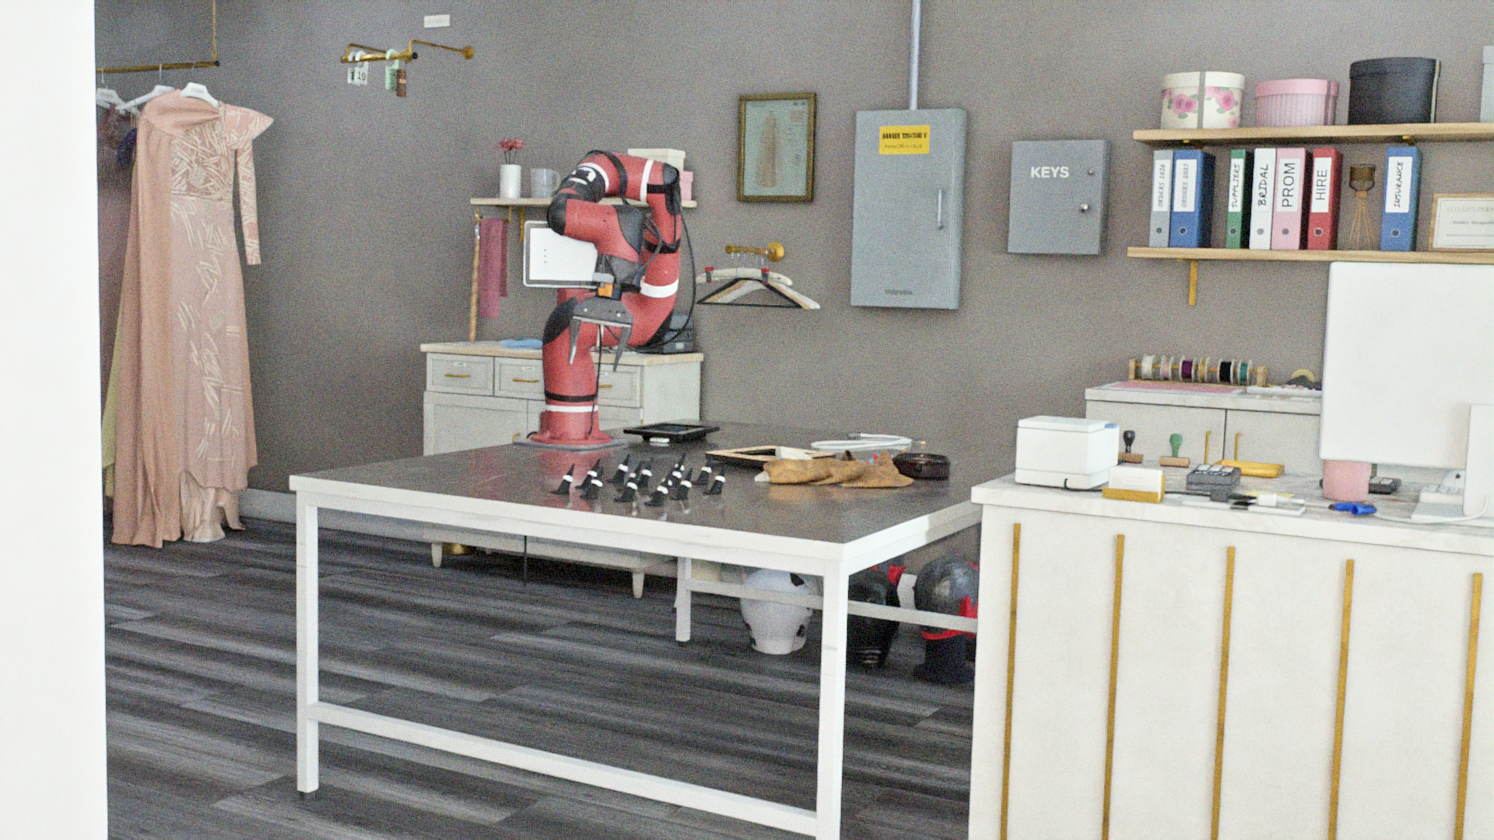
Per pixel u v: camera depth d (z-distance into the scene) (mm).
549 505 2796
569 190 3148
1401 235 4055
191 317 5996
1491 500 2418
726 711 3878
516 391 5335
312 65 6241
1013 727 2712
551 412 3724
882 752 3579
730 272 5059
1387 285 2488
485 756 2902
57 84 1260
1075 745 2658
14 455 1249
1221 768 2530
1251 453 4087
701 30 5331
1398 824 2406
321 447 6377
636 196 3437
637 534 2677
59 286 1276
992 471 3460
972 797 2761
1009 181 4823
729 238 5339
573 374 3694
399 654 4355
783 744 3620
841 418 5177
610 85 5535
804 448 3814
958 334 4946
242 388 6239
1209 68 4497
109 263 6291
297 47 6275
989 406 4912
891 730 3754
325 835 2969
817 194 5158
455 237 5941
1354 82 4131
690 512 2759
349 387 6274
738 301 5340
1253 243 4243
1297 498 2669
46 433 1275
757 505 2863
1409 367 2481
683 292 5448
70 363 1291
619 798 3221
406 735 3000
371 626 4680
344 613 4843
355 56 5668
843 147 5097
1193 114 4294
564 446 3663
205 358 6077
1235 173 4253
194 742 3516
